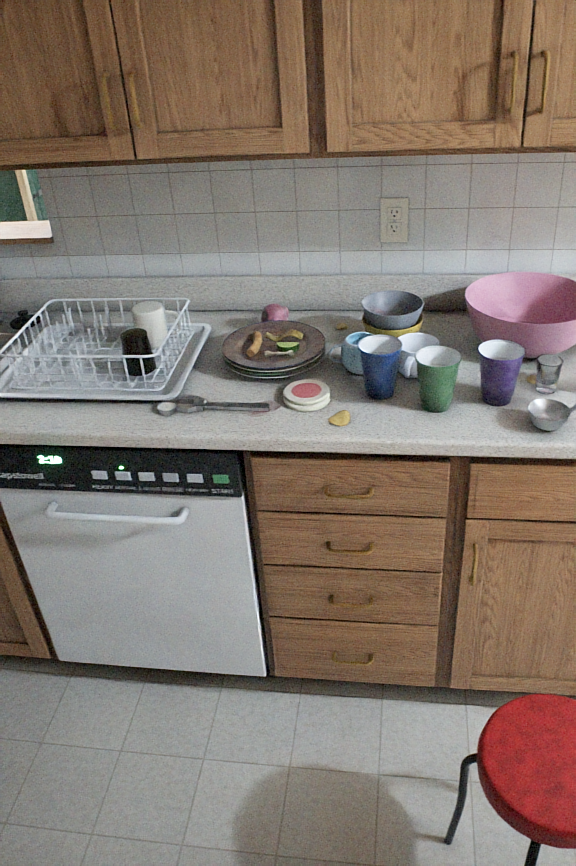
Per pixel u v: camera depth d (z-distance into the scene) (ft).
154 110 4.864
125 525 5.685
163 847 5.674
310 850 5.588
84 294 6.828
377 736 6.373
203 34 4.562
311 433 4.990
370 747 6.289
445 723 6.433
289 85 4.643
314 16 4.458
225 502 5.414
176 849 5.655
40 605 6.373
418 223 6.086
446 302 6.398
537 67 4.392
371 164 5.869
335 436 4.942
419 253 6.229
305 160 5.921
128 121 4.908
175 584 5.984
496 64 4.437
